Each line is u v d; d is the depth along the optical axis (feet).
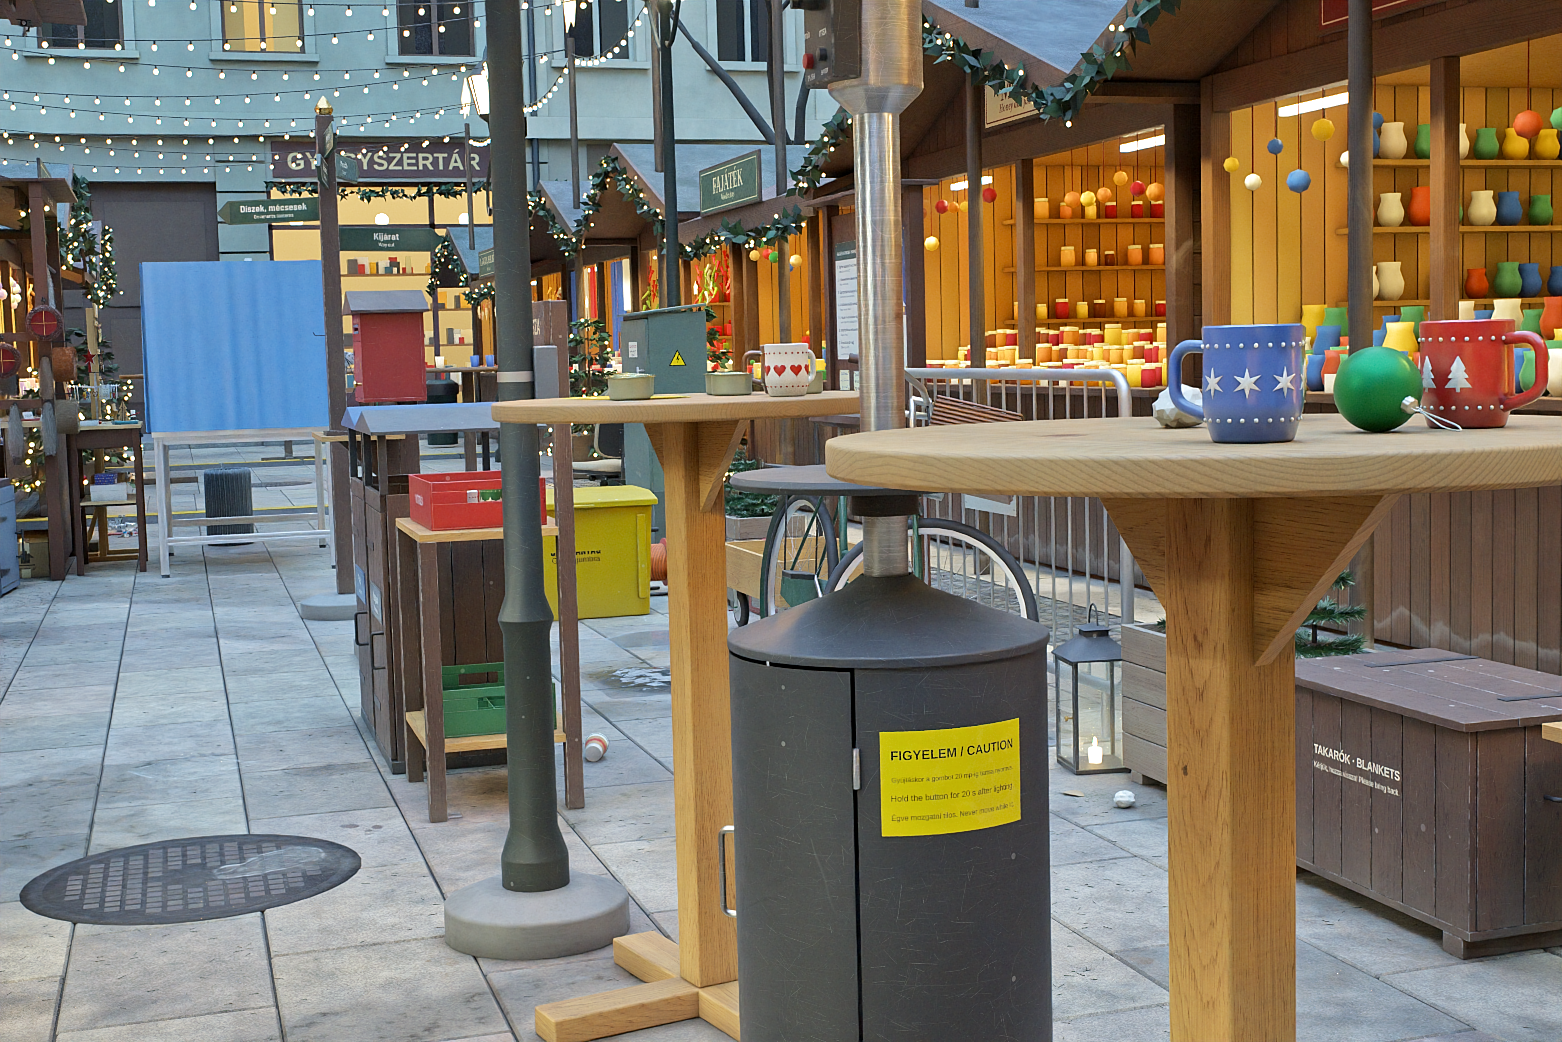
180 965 12.382
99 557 38.229
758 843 8.026
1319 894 13.270
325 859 14.899
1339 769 12.958
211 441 35.010
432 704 15.910
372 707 19.486
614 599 28.137
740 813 8.175
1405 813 12.276
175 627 28.368
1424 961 11.795
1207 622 5.358
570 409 10.065
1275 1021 5.473
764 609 23.483
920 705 7.669
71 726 20.732
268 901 13.780
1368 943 12.174
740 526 28.514
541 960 12.285
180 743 19.645
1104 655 17.062
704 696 11.050
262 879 14.371
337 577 29.082
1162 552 5.653
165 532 34.899
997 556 19.126
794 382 10.575
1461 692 12.530
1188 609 5.424
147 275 34.406
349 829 15.850
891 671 7.652
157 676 23.924
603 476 40.680
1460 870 11.770
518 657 12.603
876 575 8.226
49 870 14.794
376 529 18.135
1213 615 5.335
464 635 17.992
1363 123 21.321
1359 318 21.504
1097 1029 10.786
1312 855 13.327
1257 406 4.685
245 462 71.561
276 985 11.968
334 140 27.049
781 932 7.948
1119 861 14.255
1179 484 4.349
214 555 38.872
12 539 33.551
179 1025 11.255
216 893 14.015
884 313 8.120
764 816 7.975
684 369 34.500
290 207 28.863
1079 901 13.260
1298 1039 10.549
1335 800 13.022
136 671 24.373
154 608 30.640
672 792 16.870
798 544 27.205
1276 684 5.395
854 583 8.257
